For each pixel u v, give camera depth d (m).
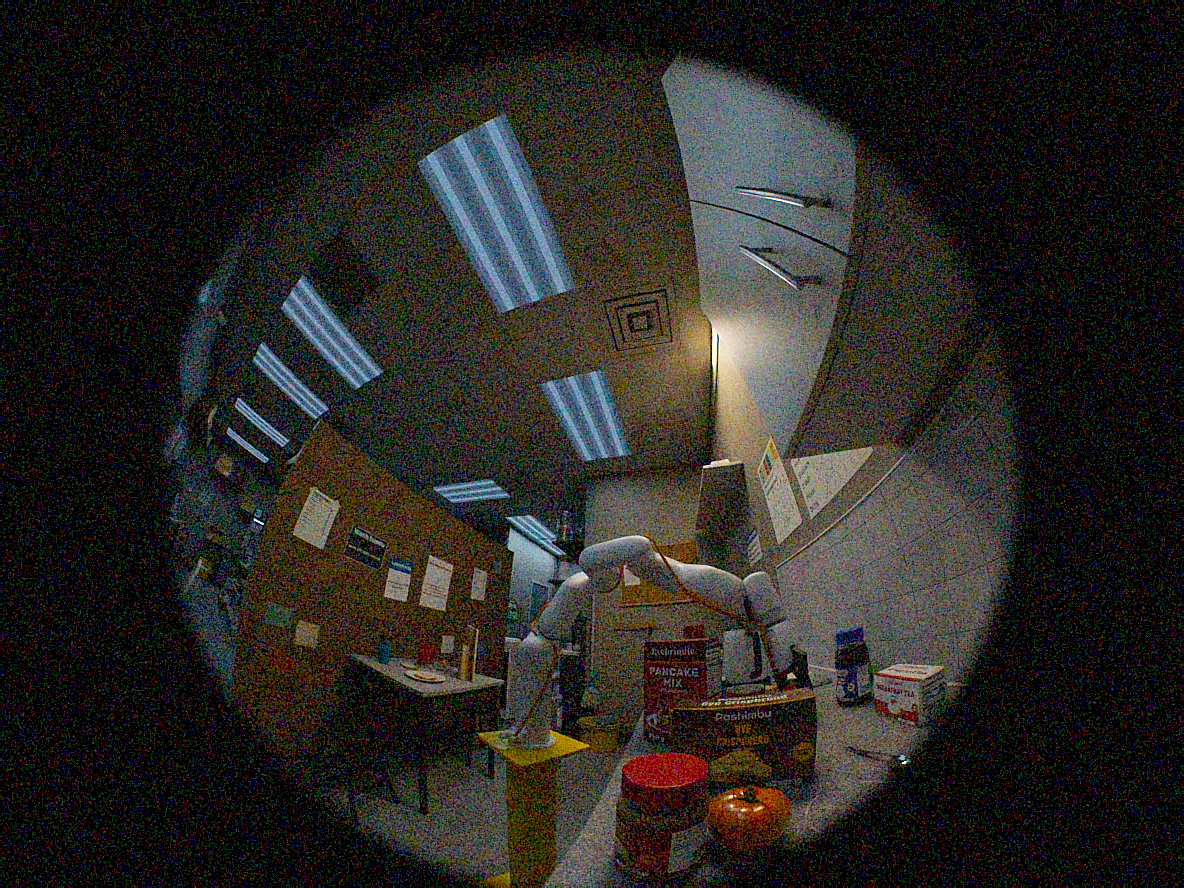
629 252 1.247
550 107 0.529
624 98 0.484
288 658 0.638
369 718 0.911
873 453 0.425
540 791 0.368
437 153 0.652
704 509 2.125
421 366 1.916
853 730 0.177
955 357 0.156
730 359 1.408
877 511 0.413
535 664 0.571
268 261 0.750
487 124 0.570
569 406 2.350
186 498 1.534
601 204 1.010
